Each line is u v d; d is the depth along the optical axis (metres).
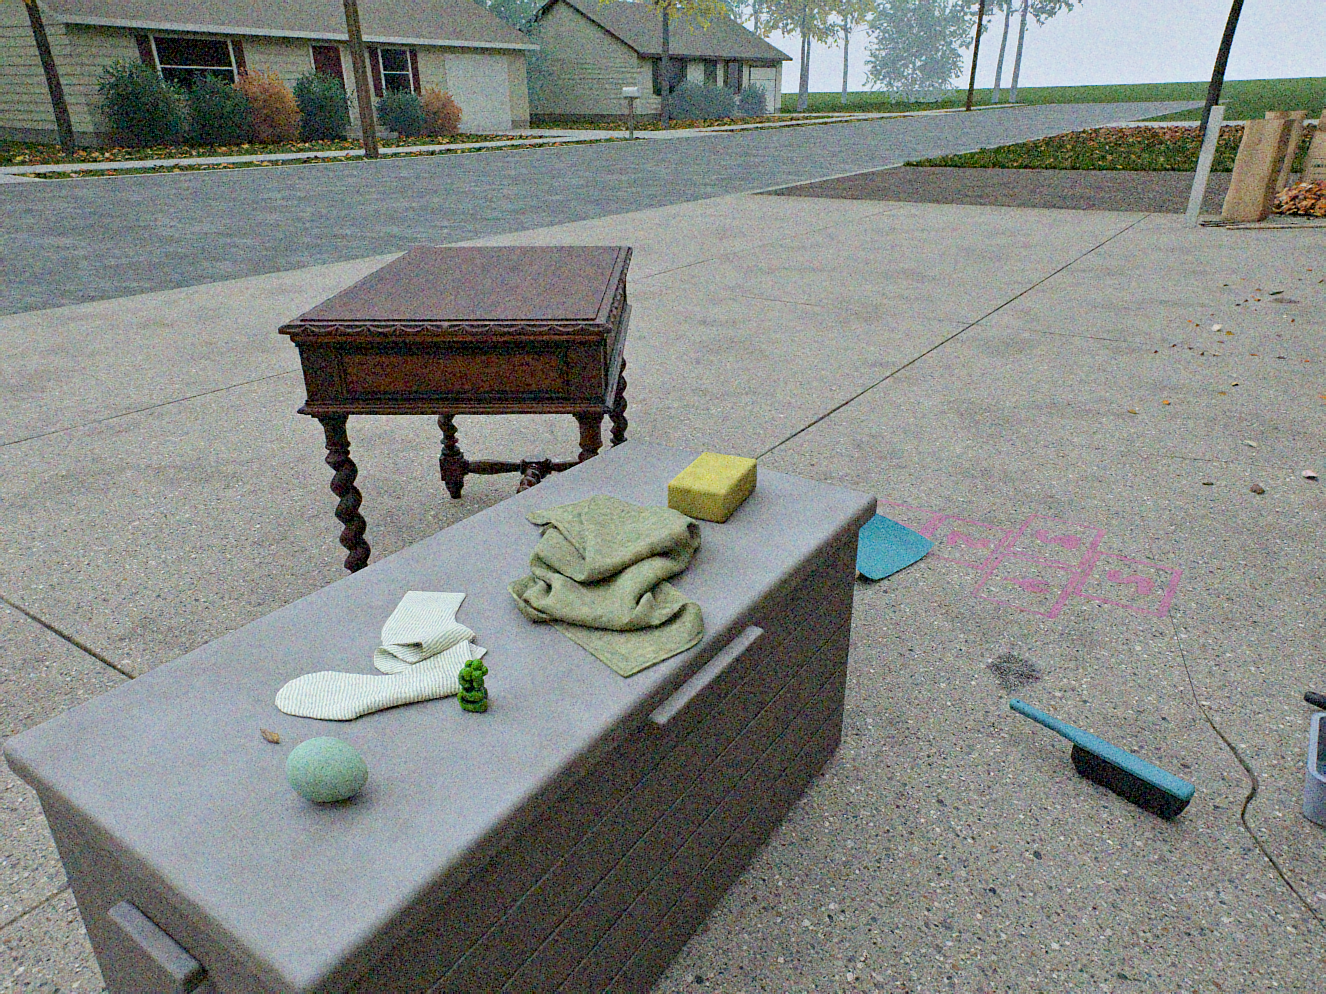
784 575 1.282
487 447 3.290
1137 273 6.135
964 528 2.637
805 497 1.519
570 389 1.796
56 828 1.001
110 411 3.703
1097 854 1.519
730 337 4.733
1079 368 4.116
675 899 1.259
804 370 4.154
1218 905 1.428
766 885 1.461
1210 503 2.776
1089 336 4.635
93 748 0.957
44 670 2.043
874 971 1.321
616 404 2.732
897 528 2.546
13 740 0.972
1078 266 6.418
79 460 3.209
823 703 1.586
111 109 20.981
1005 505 2.779
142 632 2.178
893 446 3.251
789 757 1.507
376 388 1.802
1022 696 1.907
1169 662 2.018
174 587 2.374
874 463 3.105
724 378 4.054
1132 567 2.414
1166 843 1.541
